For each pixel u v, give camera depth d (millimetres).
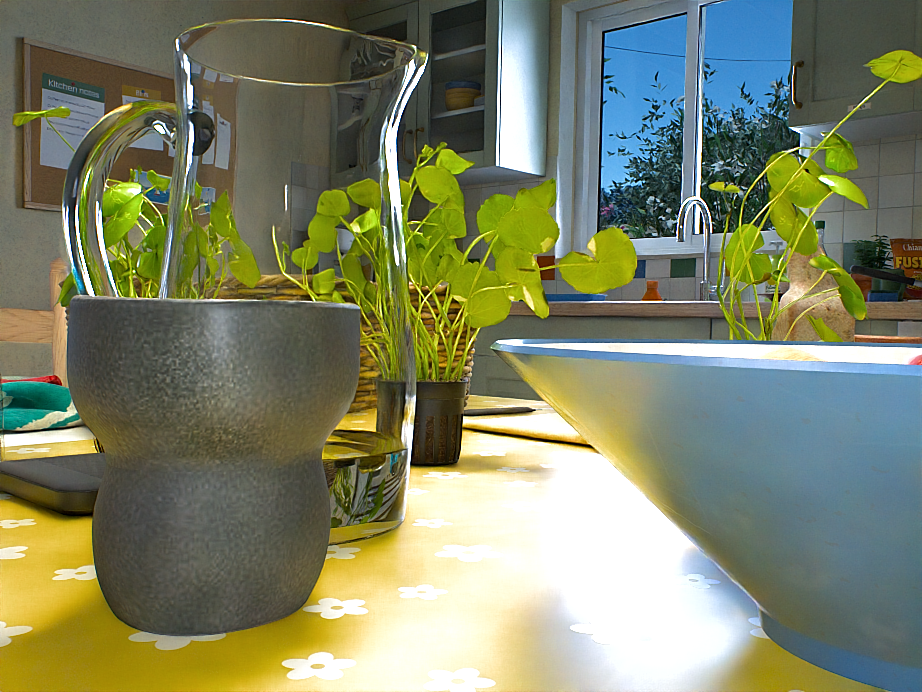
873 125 2680
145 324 251
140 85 3262
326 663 248
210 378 250
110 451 274
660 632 278
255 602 270
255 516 267
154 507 263
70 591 310
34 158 2994
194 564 261
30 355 3014
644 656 258
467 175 3693
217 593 264
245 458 266
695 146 3414
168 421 254
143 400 253
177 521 261
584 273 603
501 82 3455
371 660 251
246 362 253
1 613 287
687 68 3427
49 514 427
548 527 416
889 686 238
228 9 3539
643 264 3402
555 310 2920
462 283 595
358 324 300
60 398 753
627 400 209
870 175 2879
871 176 2879
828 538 206
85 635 268
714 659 257
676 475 225
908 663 233
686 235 3432
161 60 3334
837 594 223
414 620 284
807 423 178
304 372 264
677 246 3453
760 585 247
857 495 189
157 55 3322
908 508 186
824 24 2657
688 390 190
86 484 425
